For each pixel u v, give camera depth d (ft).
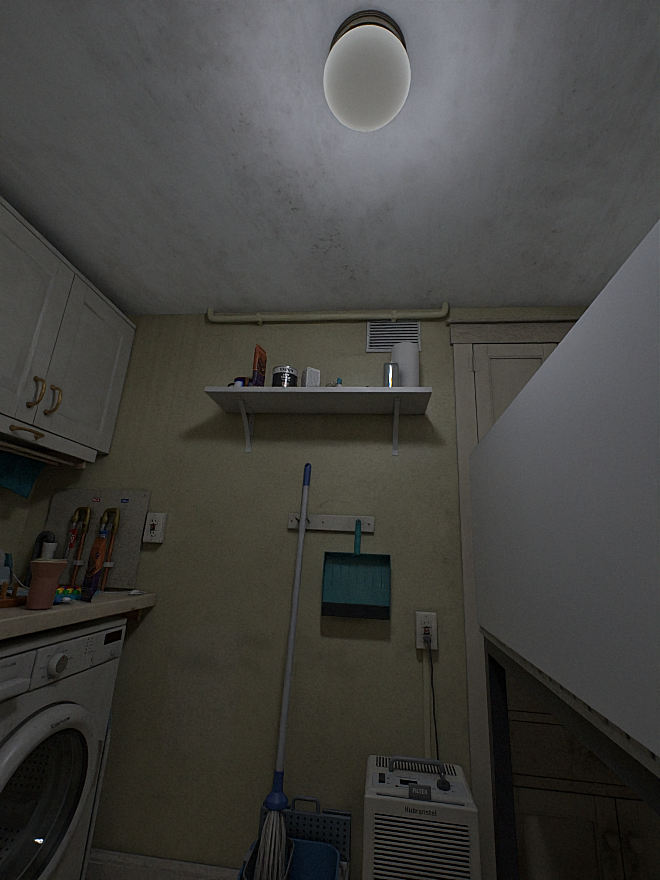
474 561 4.391
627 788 3.943
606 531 1.752
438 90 3.103
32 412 4.397
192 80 3.119
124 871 4.196
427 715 4.317
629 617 1.580
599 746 1.889
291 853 3.705
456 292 5.429
